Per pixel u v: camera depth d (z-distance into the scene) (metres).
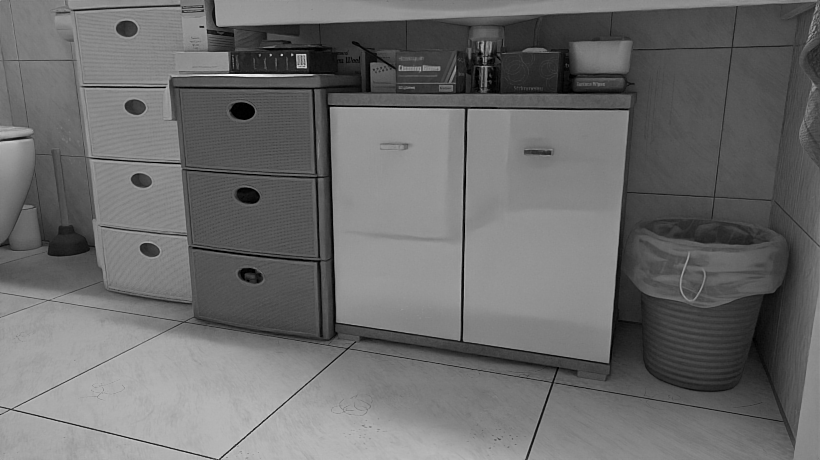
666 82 1.427
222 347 1.429
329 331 1.452
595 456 1.013
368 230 1.381
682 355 1.213
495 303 1.310
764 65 1.353
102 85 1.642
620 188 1.171
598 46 1.237
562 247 1.234
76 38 1.648
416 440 1.057
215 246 1.500
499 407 1.164
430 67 1.291
